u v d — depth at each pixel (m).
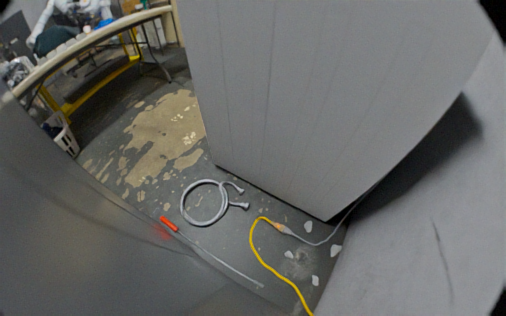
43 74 0.545
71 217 0.115
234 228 0.769
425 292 0.171
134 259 0.161
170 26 2.004
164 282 0.163
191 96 1.387
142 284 0.121
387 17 0.157
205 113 0.634
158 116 1.250
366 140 0.347
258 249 0.712
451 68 0.135
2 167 0.052
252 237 0.744
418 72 0.183
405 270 0.260
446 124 0.286
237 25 0.309
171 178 0.926
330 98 0.332
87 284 0.065
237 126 0.589
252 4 0.256
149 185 0.900
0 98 0.078
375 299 0.294
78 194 0.178
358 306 0.335
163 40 1.978
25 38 1.319
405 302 0.202
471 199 0.157
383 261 0.359
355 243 0.584
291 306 0.565
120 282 0.097
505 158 0.089
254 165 0.721
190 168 0.962
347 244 0.649
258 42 0.319
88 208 0.170
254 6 0.258
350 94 0.298
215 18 0.315
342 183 0.500
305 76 0.327
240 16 0.289
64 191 0.139
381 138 0.319
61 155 0.233
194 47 0.414
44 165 0.132
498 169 0.103
